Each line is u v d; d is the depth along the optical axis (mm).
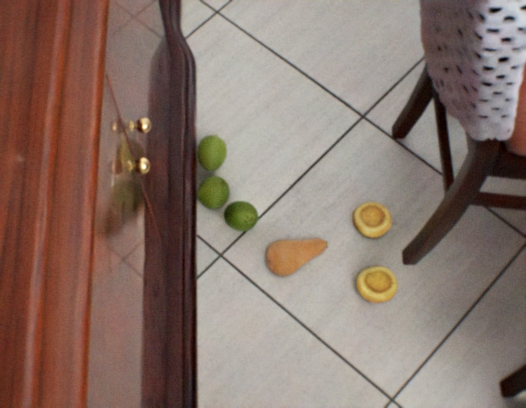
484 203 1404
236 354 1565
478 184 1332
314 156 1749
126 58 1230
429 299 1601
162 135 1606
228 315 1601
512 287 1605
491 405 1504
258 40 1890
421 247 1559
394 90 1817
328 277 1628
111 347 1018
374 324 1582
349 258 1645
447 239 1655
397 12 1913
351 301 1605
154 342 1370
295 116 1795
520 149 1227
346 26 1899
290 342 1572
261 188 1720
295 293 1616
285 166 1741
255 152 1758
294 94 1820
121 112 1170
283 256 1581
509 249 1641
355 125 1781
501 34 937
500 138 1165
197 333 1563
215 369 1554
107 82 1076
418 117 1692
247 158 1753
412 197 1699
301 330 1582
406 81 1826
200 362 1561
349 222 1679
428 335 1569
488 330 1568
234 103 1815
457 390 1519
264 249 1659
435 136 1762
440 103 1531
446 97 1176
